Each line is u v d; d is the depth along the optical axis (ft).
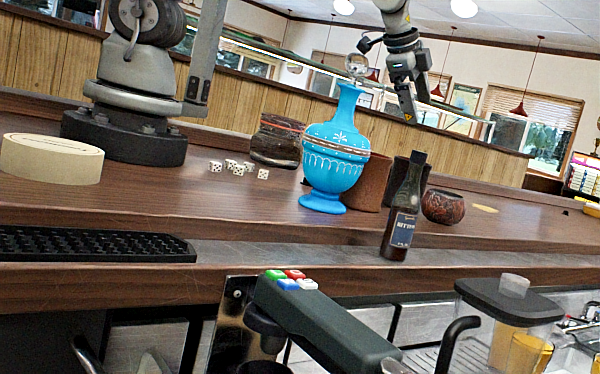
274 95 9.055
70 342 2.031
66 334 2.070
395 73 3.268
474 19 25.445
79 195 1.893
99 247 1.701
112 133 2.532
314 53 40.599
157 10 2.583
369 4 29.174
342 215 2.819
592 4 18.053
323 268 2.065
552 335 5.134
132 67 2.586
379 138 10.930
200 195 2.382
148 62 2.612
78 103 3.370
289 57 10.298
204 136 3.840
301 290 1.702
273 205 2.594
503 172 14.248
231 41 9.493
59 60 6.857
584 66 25.593
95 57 7.119
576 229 5.308
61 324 2.112
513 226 4.245
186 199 2.248
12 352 2.022
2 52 6.446
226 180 2.857
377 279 2.289
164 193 2.242
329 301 1.679
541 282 3.307
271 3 39.487
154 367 2.615
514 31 25.541
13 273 1.360
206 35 3.352
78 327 2.089
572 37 23.431
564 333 5.137
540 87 27.152
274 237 2.320
